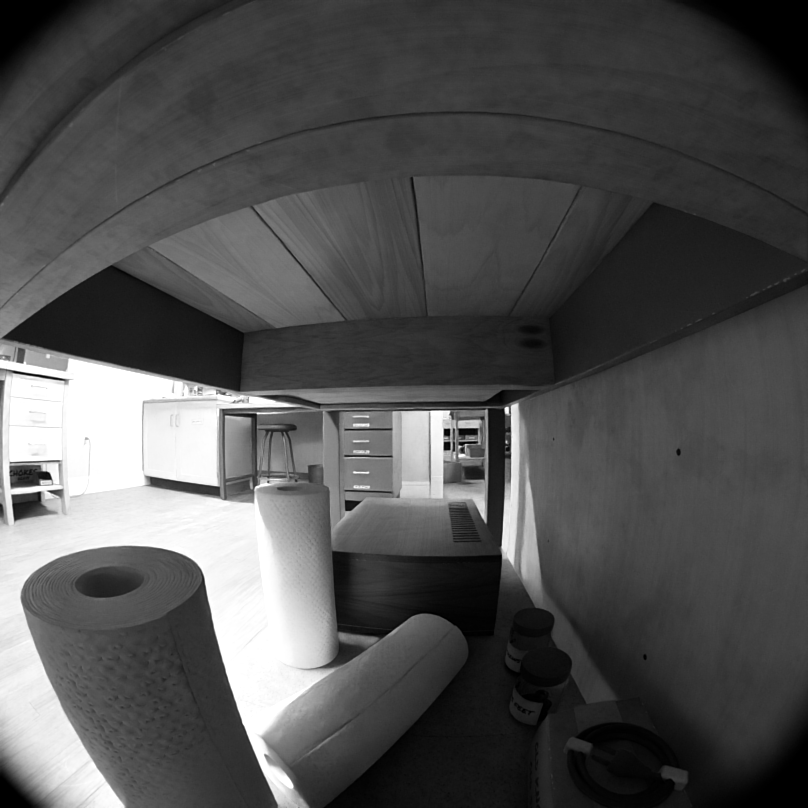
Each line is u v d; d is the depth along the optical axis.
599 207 0.179
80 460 1.750
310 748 0.153
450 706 0.287
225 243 0.239
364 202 0.206
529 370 0.438
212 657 0.116
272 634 0.380
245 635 0.659
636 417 0.318
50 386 1.136
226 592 0.879
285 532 0.373
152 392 2.667
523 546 0.815
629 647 0.250
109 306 0.228
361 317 0.466
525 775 0.160
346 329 0.478
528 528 0.784
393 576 0.466
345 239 0.257
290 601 0.367
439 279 0.340
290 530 0.374
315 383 0.480
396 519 0.683
